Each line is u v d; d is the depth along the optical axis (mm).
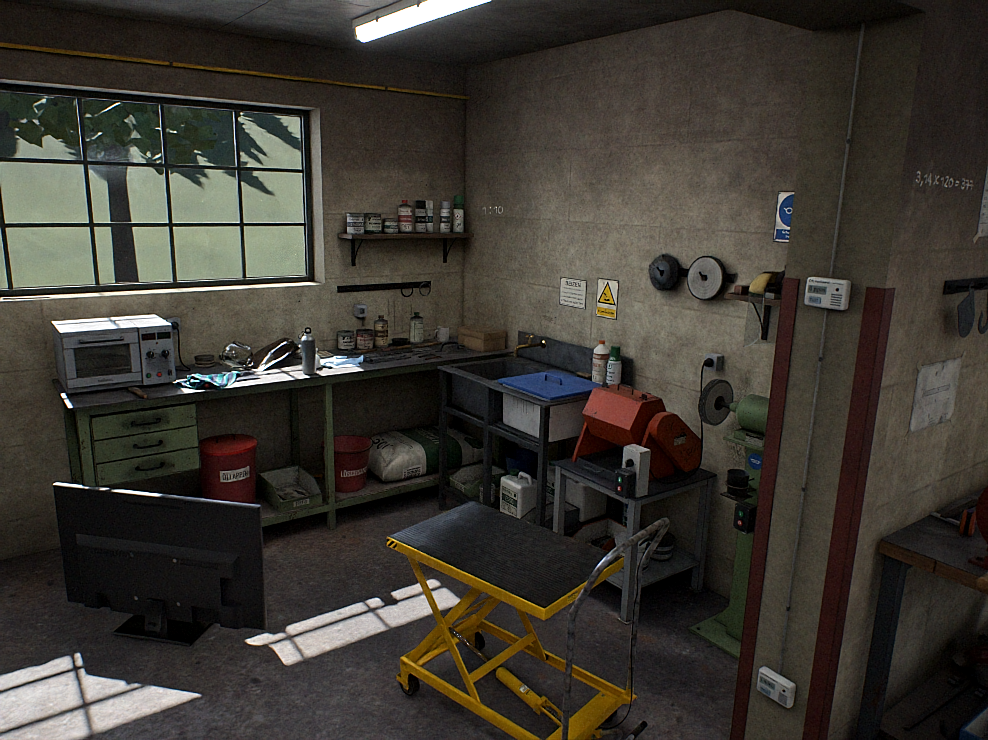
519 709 2725
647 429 3281
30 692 2749
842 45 1983
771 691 2376
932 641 2705
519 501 3873
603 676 2925
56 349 3520
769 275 2366
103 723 2600
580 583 2370
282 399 4427
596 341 4039
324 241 4381
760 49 3046
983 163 2162
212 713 2664
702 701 2791
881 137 1930
